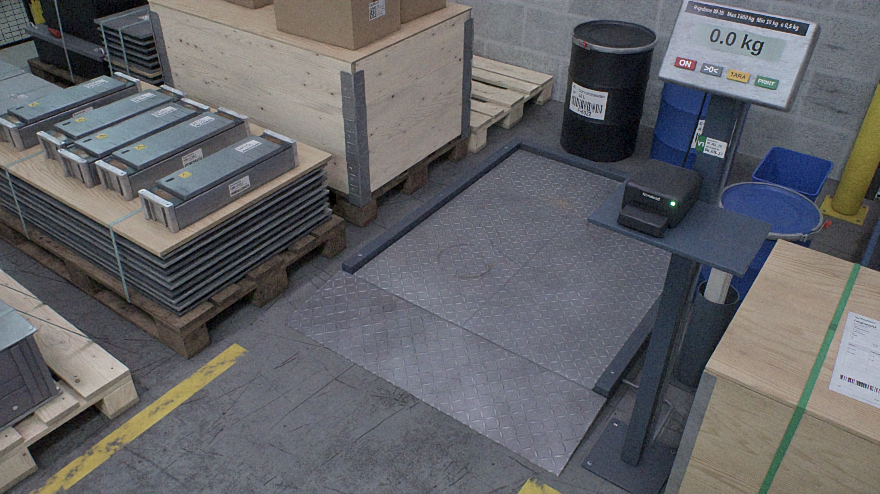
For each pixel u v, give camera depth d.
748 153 3.611
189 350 2.391
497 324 2.498
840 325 1.673
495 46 4.189
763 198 2.461
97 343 2.462
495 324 2.498
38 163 2.597
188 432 2.157
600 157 3.520
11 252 2.879
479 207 3.107
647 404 1.918
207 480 2.021
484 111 3.659
